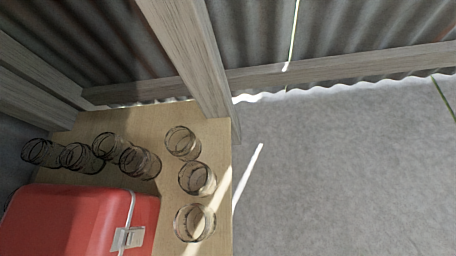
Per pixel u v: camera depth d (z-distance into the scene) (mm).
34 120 532
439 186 548
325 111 701
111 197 306
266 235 576
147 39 538
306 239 554
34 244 291
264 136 704
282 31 503
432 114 630
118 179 499
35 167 600
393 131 631
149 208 388
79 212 299
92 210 297
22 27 504
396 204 550
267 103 757
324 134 667
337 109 695
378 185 576
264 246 566
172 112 554
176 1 242
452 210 522
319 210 578
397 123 638
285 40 536
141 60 606
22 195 331
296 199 601
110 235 293
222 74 422
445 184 548
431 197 541
